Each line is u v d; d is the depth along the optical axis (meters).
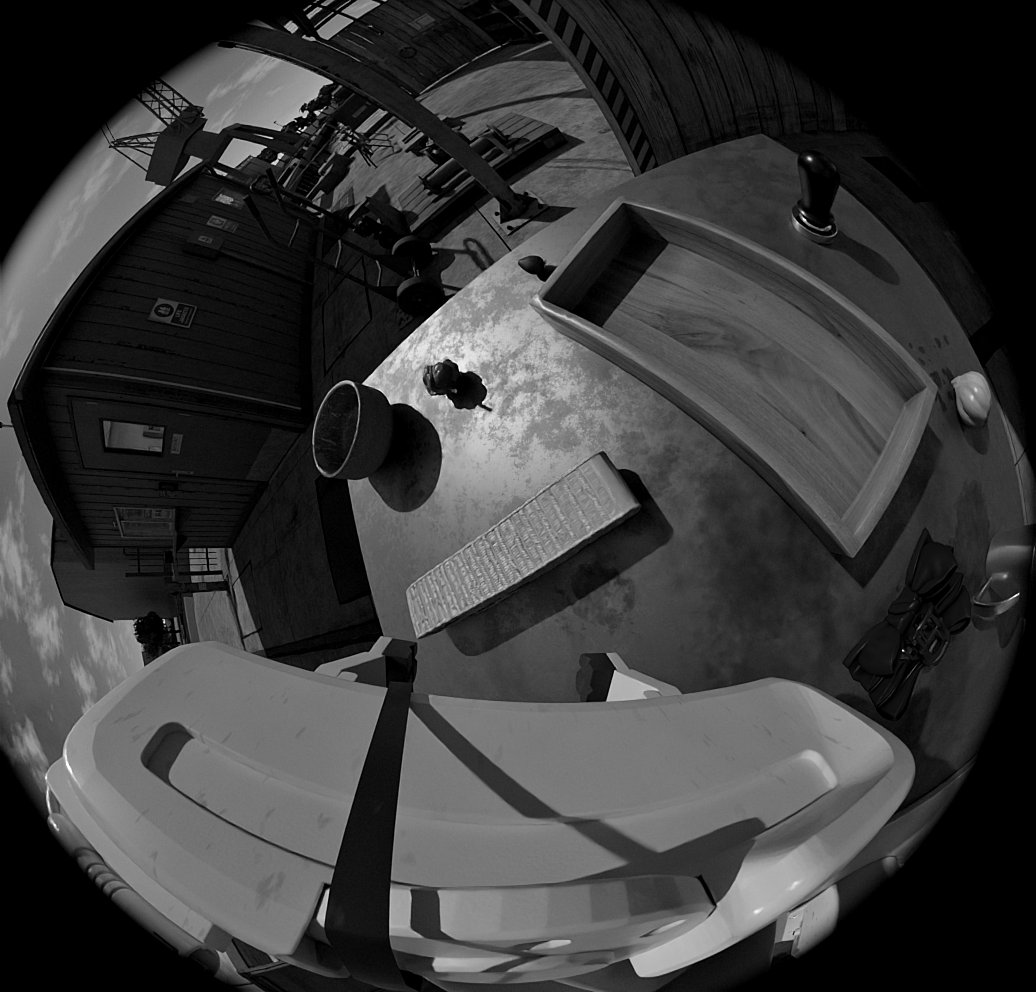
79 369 0.805
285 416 2.223
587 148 1.081
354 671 0.094
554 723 0.066
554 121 1.187
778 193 0.137
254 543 3.308
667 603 0.230
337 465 0.427
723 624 0.202
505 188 1.143
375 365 1.934
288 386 2.315
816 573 0.162
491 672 0.321
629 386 0.253
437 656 0.365
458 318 0.367
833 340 0.138
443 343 0.378
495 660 0.319
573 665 0.271
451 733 0.060
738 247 0.150
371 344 1.989
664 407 0.236
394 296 1.557
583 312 0.265
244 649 3.929
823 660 0.148
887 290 0.092
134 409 1.328
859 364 0.126
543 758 0.054
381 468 0.433
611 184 1.035
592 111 1.017
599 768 0.050
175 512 2.555
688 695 0.074
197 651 0.065
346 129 2.432
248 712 0.051
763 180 0.142
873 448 0.126
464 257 1.548
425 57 1.734
